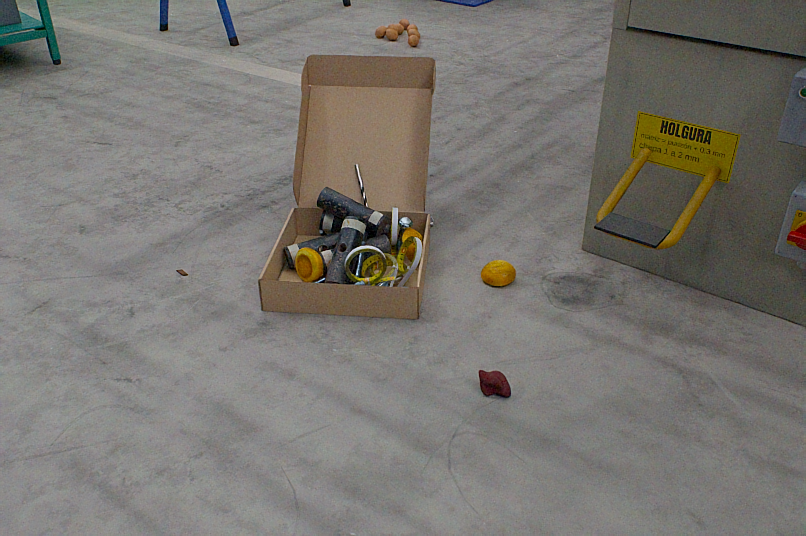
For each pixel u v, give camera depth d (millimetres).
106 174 2103
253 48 3097
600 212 1462
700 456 1212
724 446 1230
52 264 1710
